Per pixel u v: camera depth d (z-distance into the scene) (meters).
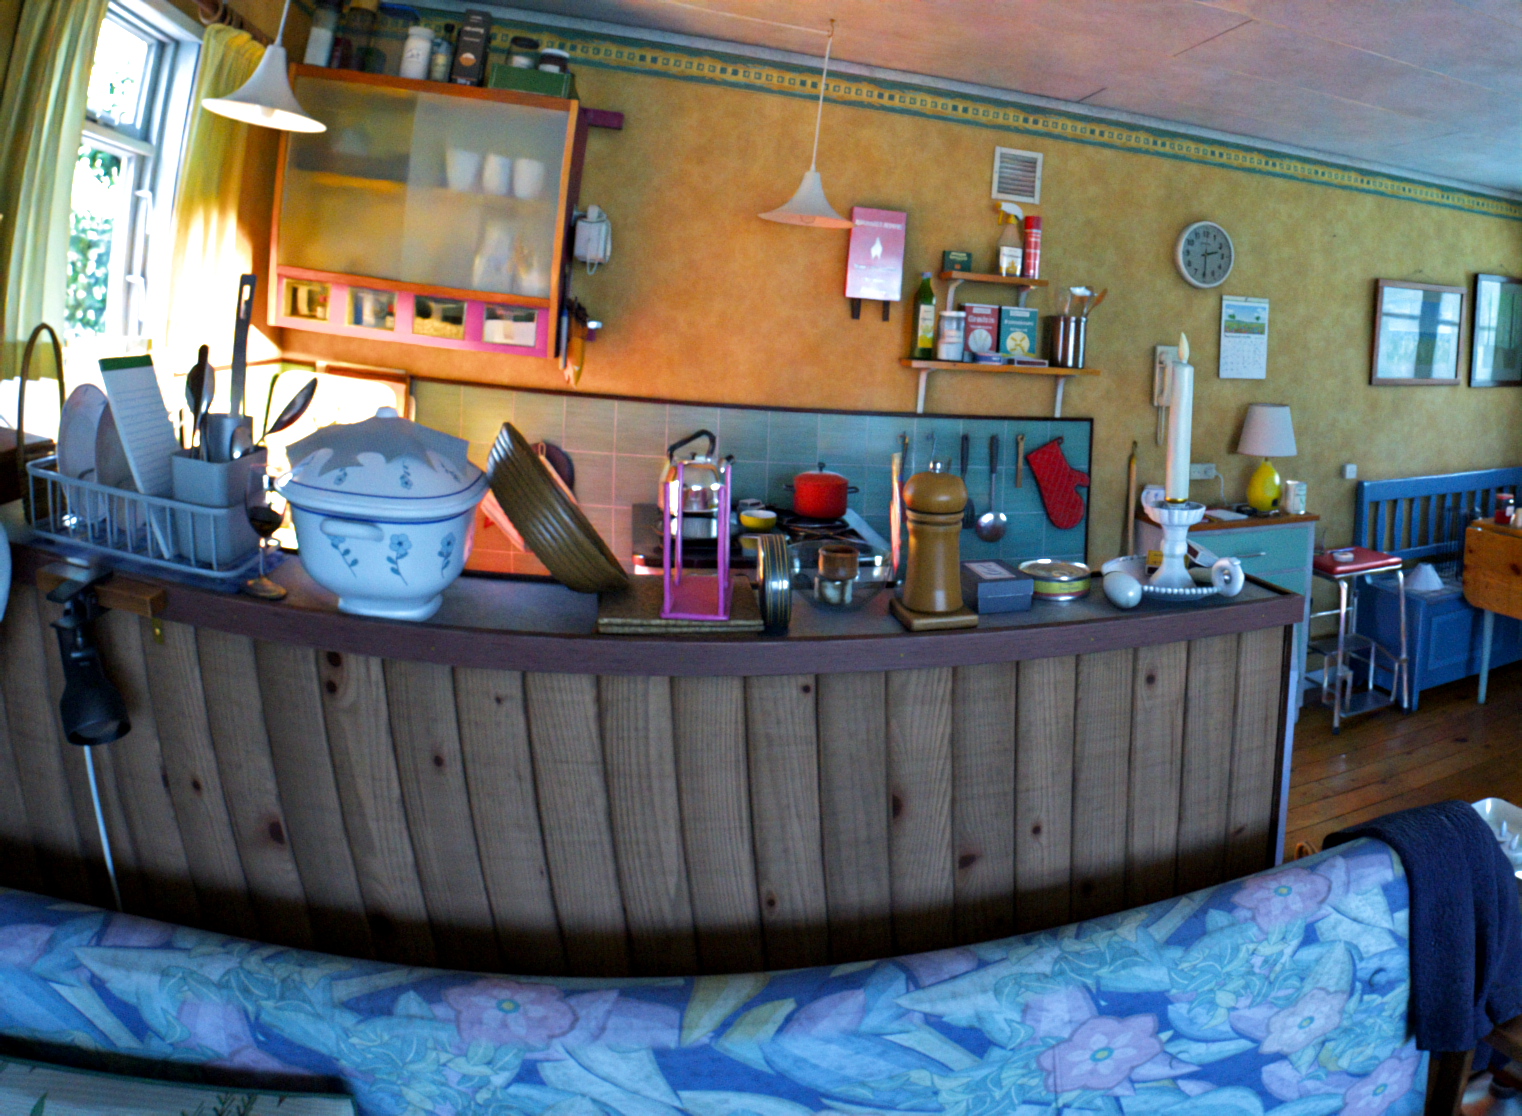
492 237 1.872
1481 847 0.896
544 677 0.611
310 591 0.543
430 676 0.555
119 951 0.220
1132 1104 0.619
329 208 1.639
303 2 1.660
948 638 0.799
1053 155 3.050
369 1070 0.302
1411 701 3.178
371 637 0.521
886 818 0.758
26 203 0.580
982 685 0.825
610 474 2.216
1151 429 3.160
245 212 1.476
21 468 0.358
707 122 2.458
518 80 1.887
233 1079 0.227
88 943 0.205
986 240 2.900
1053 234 3.027
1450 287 3.958
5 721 0.269
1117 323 3.126
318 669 0.497
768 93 2.561
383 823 0.498
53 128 0.631
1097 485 3.032
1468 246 4.104
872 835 0.745
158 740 0.378
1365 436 3.681
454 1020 0.376
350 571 0.507
